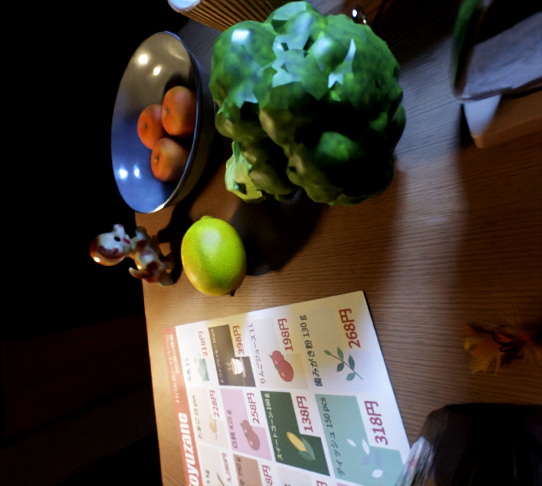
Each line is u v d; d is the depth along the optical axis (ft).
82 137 8.498
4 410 3.429
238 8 0.800
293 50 0.512
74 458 3.676
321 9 0.919
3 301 6.640
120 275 7.392
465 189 0.681
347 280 0.881
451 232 0.702
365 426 0.851
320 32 0.526
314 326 0.958
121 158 1.472
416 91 0.745
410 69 0.753
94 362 4.191
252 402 1.156
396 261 0.787
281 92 0.494
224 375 1.266
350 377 0.879
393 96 0.569
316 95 0.497
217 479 1.314
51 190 7.710
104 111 7.786
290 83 0.487
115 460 7.044
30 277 7.073
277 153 0.588
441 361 0.722
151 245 1.437
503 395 0.644
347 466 0.892
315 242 0.952
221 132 0.594
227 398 1.256
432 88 0.721
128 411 4.229
